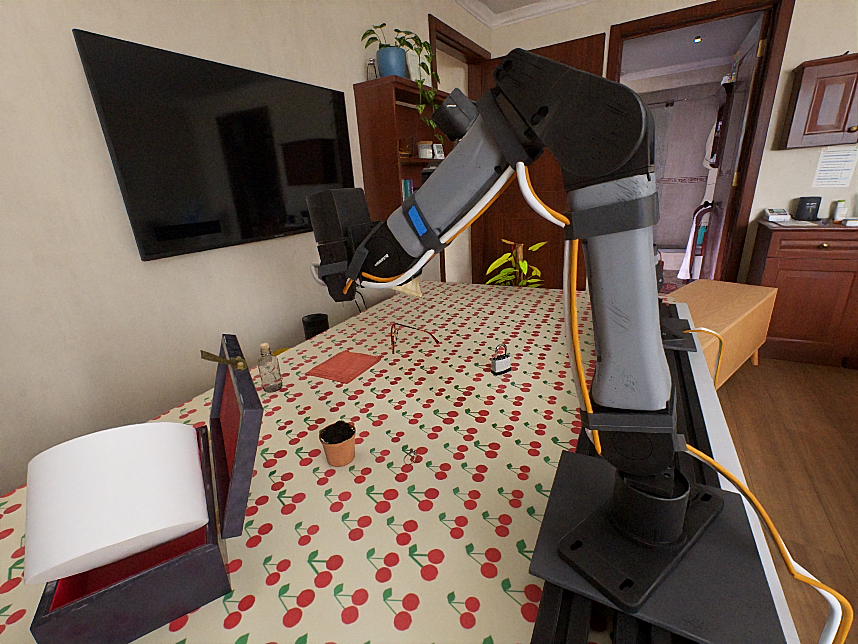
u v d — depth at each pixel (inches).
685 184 209.05
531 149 13.54
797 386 84.88
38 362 39.00
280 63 58.59
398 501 20.10
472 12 108.38
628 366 13.04
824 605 43.38
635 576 13.44
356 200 19.20
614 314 12.81
